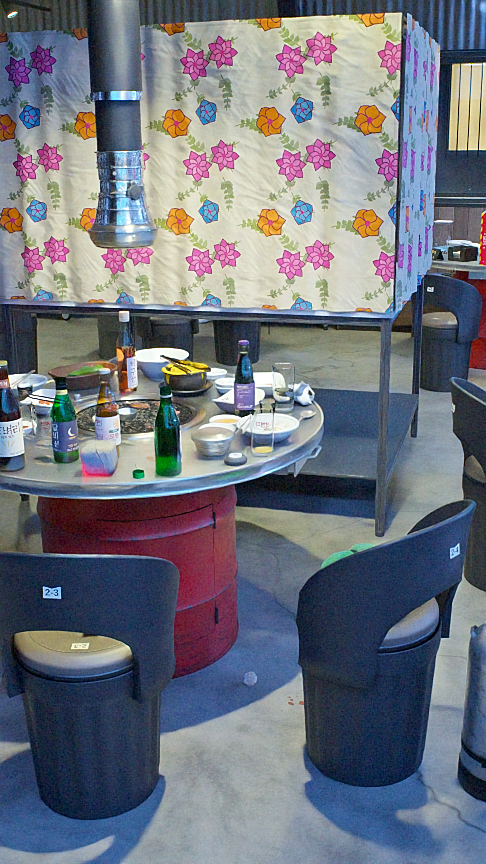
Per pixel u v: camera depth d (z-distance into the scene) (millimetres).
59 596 1831
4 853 1994
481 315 5907
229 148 3223
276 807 2125
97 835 2045
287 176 3206
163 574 1942
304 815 2098
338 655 2039
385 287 3227
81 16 7484
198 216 3346
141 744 2088
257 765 2270
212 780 2219
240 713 2477
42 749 2058
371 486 4052
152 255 3445
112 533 2486
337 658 2043
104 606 1862
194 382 2875
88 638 2031
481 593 3099
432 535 1916
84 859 1976
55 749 2031
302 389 2779
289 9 6854
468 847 1992
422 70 3437
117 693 1983
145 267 3457
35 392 2815
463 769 2157
